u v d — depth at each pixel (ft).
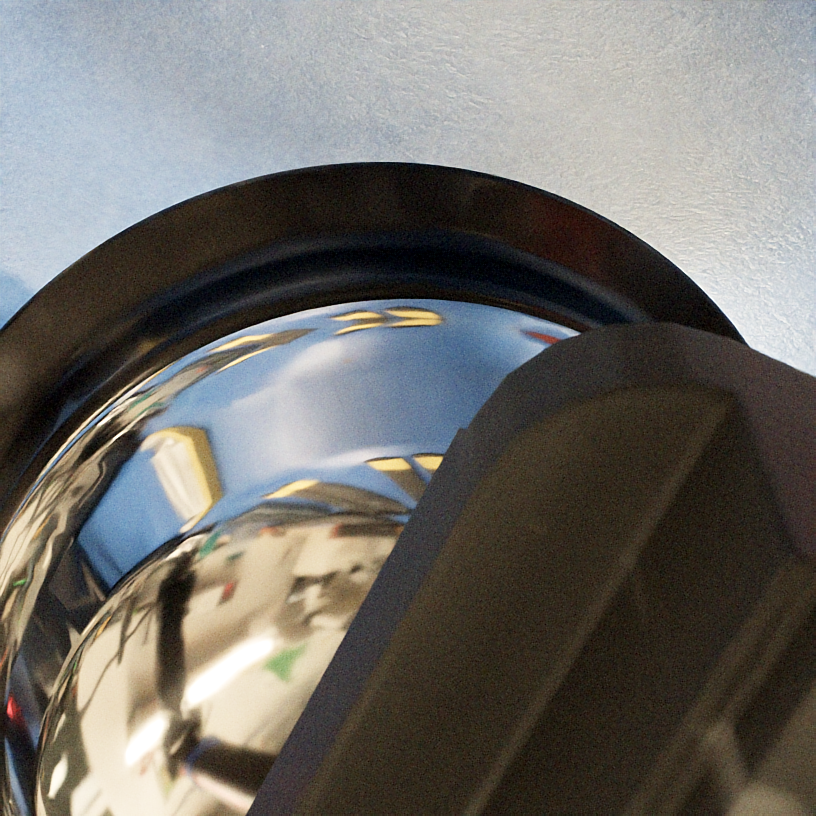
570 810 0.223
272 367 0.536
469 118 0.703
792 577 0.197
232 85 0.713
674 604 0.219
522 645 0.241
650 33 0.649
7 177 0.788
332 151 0.734
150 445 0.534
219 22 0.686
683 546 0.223
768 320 0.768
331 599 0.490
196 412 0.534
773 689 0.198
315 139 0.730
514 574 0.236
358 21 0.672
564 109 0.689
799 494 0.210
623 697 0.222
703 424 0.229
